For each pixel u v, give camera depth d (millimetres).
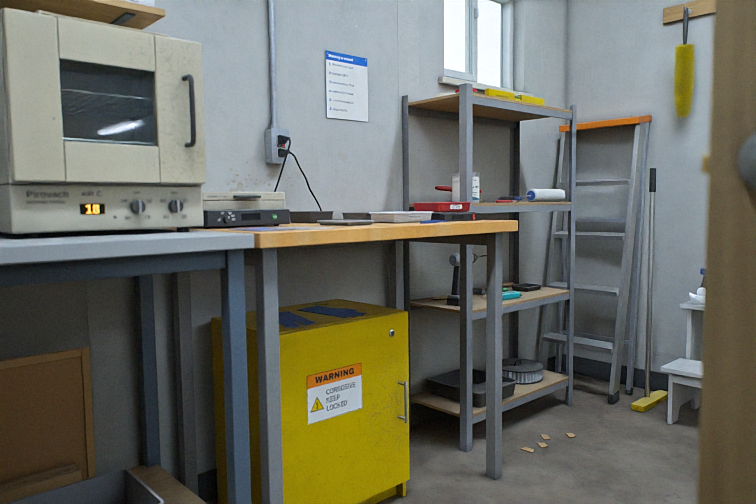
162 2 1762
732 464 625
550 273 3127
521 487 2011
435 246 2621
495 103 2310
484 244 2042
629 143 3023
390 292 2398
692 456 2238
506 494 1964
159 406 1821
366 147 2323
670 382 2550
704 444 644
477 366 2867
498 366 2043
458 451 2309
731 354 619
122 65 1255
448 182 2656
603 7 3078
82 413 1584
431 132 2565
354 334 1754
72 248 1062
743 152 593
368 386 1802
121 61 1254
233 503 1355
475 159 2774
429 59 2533
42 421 1520
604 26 3080
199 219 1421
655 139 2926
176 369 1810
